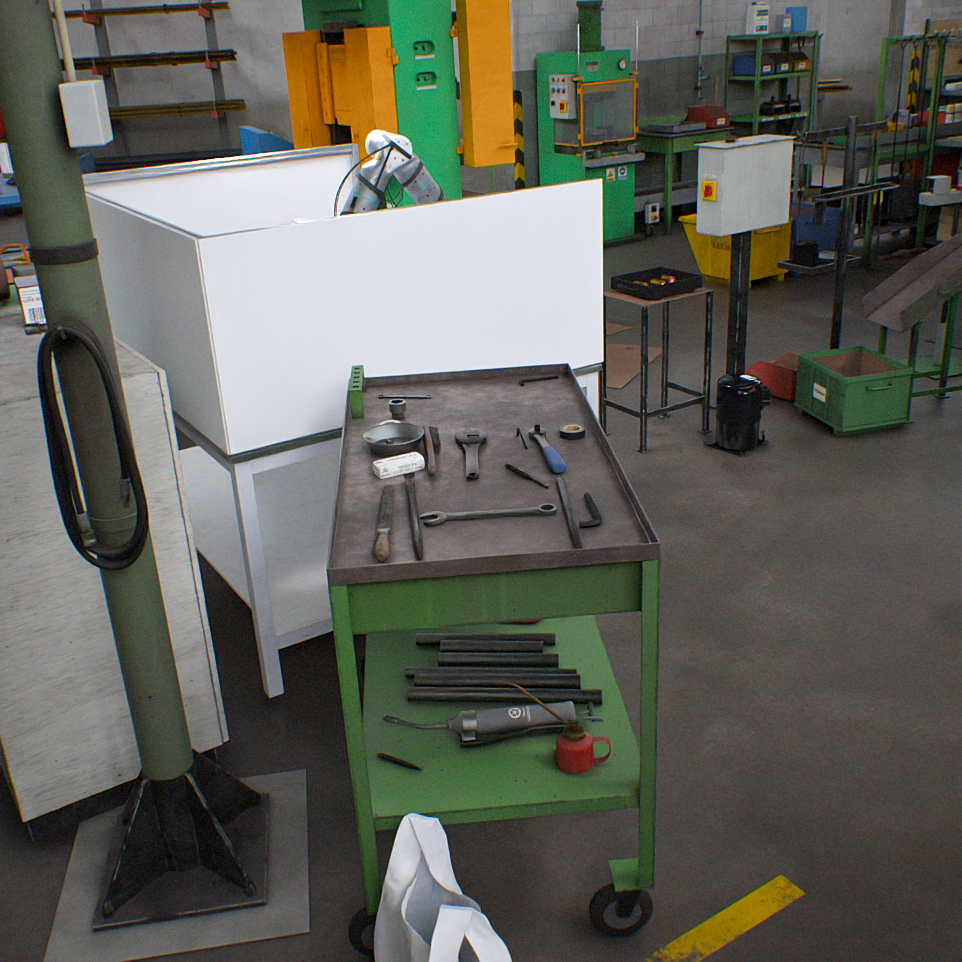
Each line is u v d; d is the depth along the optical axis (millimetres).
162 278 3112
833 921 2445
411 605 2069
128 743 2880
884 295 5268
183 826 2622
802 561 4009
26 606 2612
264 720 3274
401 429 2672
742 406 4902
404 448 2560
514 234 3262
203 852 2660
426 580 2050
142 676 2446
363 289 3054
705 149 5016
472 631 2873
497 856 2693
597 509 2233
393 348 3166
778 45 10779
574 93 8913
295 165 4629
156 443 2662
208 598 3994
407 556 2084
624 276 5054
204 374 2999
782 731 3088
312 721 3256
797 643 3503
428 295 3172
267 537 3895
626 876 2376
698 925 2456
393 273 3088
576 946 2421
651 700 2150
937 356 5938
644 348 4862
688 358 6364
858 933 2410
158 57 14555
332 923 2522
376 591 2052
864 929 2419
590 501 2241
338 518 2260
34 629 2641
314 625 3347
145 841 2598
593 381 3631
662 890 2560
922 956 2343
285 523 3996
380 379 3042
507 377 3065
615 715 2499
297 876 2659
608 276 8406
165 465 2693
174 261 2967
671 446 5116
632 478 4795
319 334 3027
